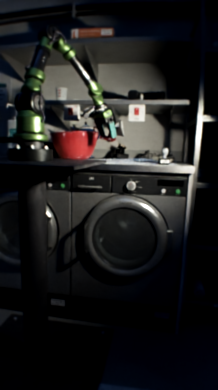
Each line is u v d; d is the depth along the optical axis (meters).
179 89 1.772
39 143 1.007
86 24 1.792
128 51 1.563
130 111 1.472
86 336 1.405
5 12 1.865
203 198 1.875
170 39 1.363
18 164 0.788
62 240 1.475
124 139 1.894
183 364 1.224
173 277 1.403
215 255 1.935
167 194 1.324
